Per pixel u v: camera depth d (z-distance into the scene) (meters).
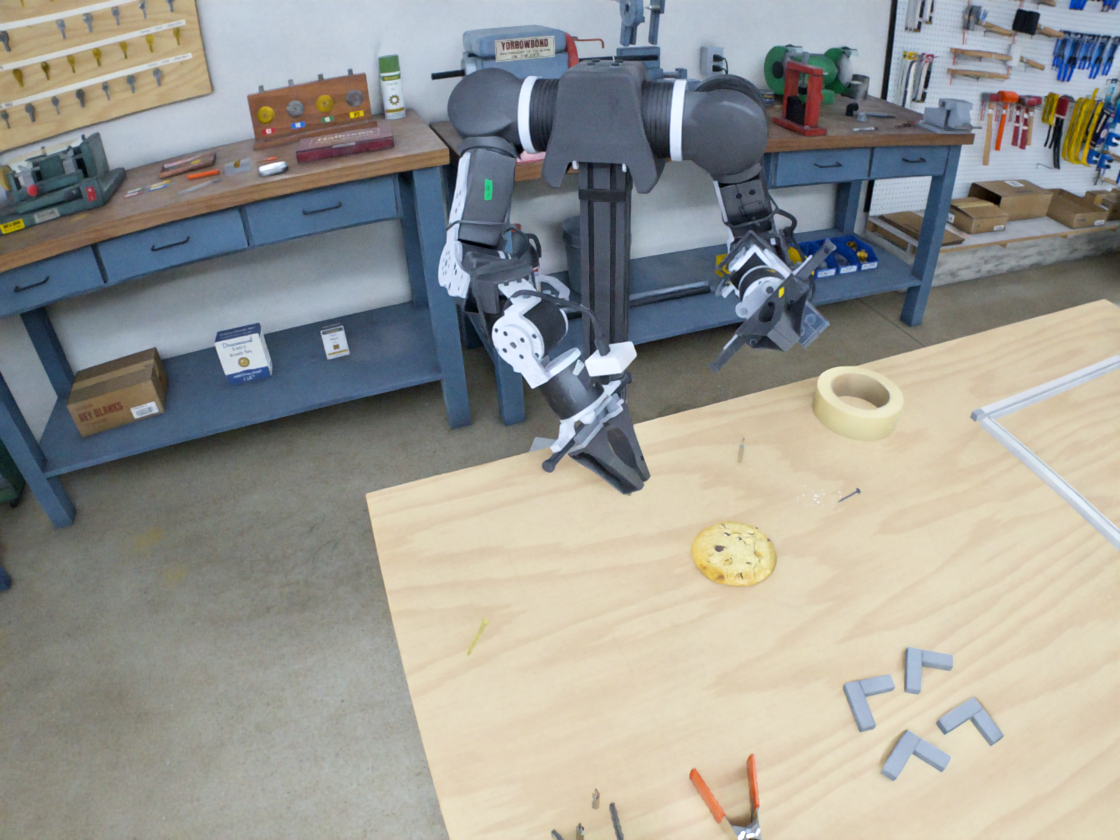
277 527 1.884
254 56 1.828
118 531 1.869
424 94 2.096
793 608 0.599
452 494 0.738
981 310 2.803
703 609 0.605
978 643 0.547
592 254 0.934
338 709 1.425
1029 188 3.030
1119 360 0.901
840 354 2.517
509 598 0.624
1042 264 3.232
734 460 0.766
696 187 2.656
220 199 1.519
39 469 1.742
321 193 1.638
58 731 1.320
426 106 2.122
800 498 0.713
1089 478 0.707
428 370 2.108
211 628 1.596
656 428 0.818
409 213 2.225
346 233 2.280
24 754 1.262
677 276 2.579
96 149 1.632
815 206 2.913
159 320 2.192
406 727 1.392
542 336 0.644
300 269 2.292
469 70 1.766
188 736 1.347
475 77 0.825
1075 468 0.723
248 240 1.652
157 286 2.123
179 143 1.890
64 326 2.055
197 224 1.559
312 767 1.308
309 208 1.649
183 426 1.922
